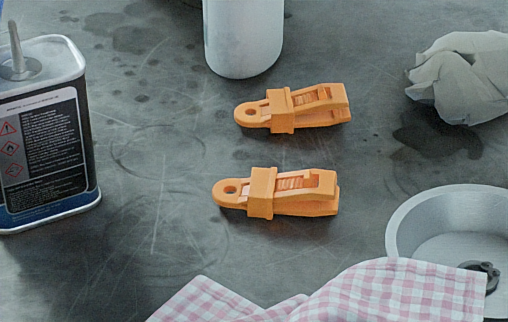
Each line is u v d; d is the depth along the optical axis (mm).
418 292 582
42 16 875
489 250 647
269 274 649
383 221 686
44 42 654
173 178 718
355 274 595
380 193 707
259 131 759
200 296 632
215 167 727
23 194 660
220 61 799
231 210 693
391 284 587
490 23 871
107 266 653
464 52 751
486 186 653
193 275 648
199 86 801
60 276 647
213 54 801
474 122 756
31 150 643
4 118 620
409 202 641
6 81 623
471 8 889
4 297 633
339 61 828
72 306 628
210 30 790
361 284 588
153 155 737
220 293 634
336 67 821
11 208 662
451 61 747
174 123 765
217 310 623
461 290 583
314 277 647
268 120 750
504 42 770
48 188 666
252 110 763
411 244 641
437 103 748
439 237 654
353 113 776
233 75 802
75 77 625
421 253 644
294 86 802
